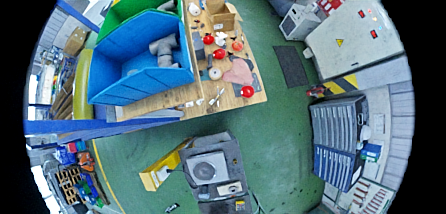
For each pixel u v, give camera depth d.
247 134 1.696
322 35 1.028
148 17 0.148
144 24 0.161
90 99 0.135
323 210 1.271
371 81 0.478
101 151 1.692
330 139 1.178
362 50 0.472
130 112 0.252
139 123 0.545
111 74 0.205
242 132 1.697
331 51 0.999
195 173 0.835
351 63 0.722
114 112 0.246
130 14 0.212
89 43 1.833
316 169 1.490
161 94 0.253
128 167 1.680
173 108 1.155
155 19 0.161
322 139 1.365
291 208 1.620
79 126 0.178
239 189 0.891
